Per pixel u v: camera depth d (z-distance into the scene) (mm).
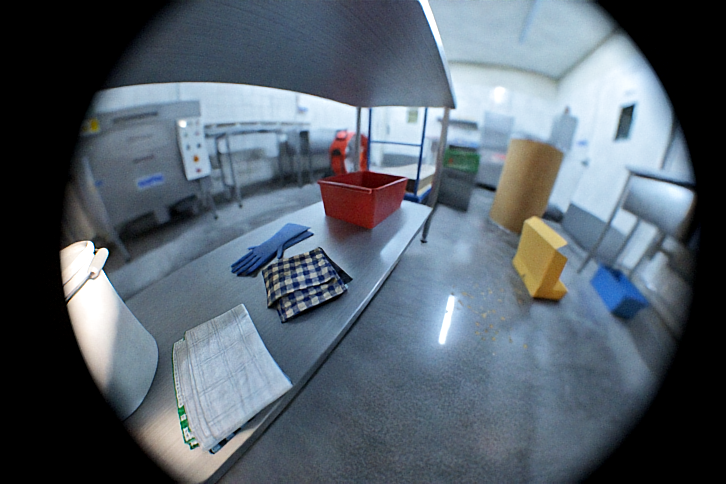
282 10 114
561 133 1610
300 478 144
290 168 2472
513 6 704
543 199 1101
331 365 419
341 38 219
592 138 1080
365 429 272
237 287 342
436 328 556
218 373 158
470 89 2749
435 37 202
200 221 1132
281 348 243
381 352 473
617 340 326
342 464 191
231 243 500
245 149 1697
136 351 89
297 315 310
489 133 2559
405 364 440
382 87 530
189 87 780
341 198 652
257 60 243
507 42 1421
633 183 394
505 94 2443
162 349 149
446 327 559
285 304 308
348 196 630
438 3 1057
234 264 402
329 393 346
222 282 344
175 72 143
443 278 798
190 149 748
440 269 858
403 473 178
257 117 1649
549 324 516
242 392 148
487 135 2595
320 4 118
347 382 380
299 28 168
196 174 857
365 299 370
